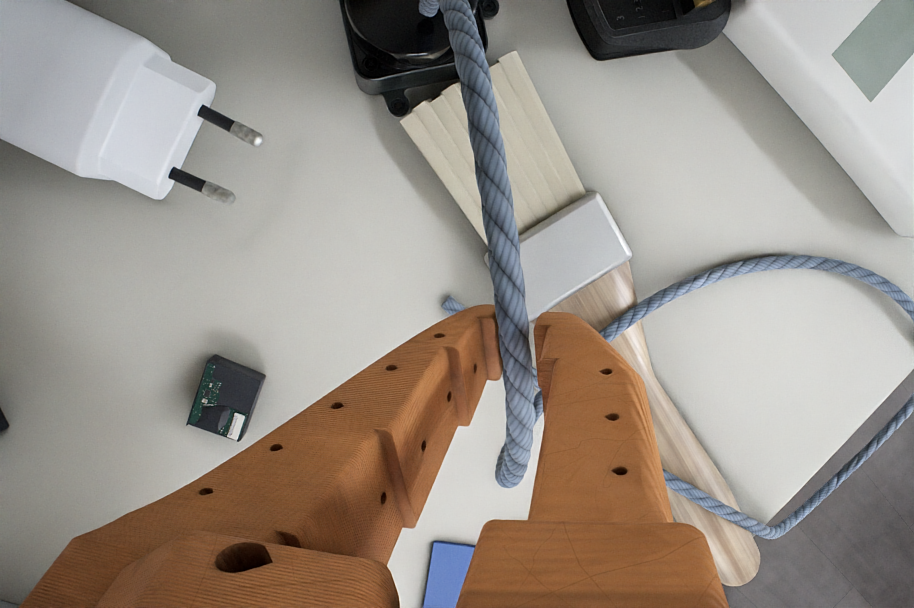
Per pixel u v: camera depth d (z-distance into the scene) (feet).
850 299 0.882
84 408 0.696
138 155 0.579
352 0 0.568
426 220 0.739
